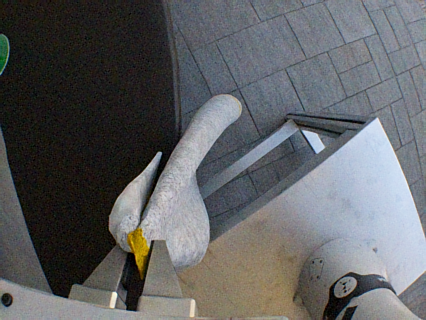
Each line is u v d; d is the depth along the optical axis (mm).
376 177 420
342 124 492
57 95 276
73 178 294
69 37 263
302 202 428
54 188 297
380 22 895
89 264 315
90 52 267
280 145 997
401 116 969
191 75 954
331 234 439
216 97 618
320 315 366
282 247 443
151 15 259
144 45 267
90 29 262
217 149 1002
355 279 335
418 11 869
